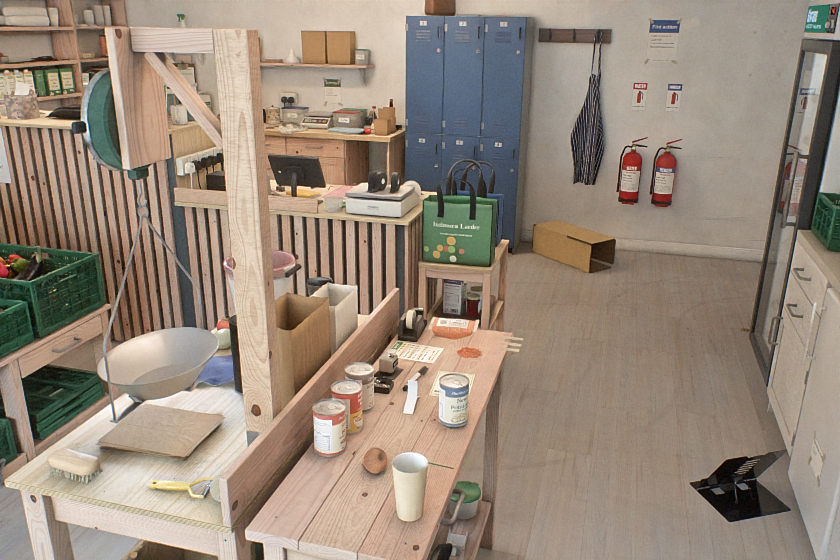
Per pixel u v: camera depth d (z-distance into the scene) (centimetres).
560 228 560.9
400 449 167.2
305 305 188.5
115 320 403.3
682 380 373.2
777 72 518.0
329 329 189.7
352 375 178.7
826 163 304.8
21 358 283.1
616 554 250.2
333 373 186.2
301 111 626.6
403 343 222.0
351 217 341.8
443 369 205.9
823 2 312.4
